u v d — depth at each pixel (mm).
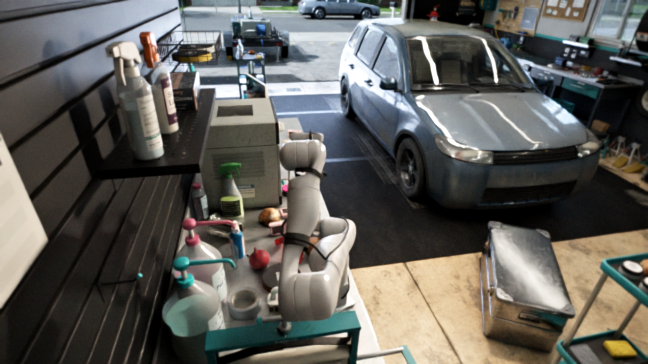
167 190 1286
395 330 2226
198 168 754
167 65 1441
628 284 1399
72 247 599
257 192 1712
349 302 1242
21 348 450
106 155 773
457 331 2226
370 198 3581
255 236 1573
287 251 721
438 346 2131
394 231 3115
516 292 2052
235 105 1759
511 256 2328
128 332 809
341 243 891
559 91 5762
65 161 615
